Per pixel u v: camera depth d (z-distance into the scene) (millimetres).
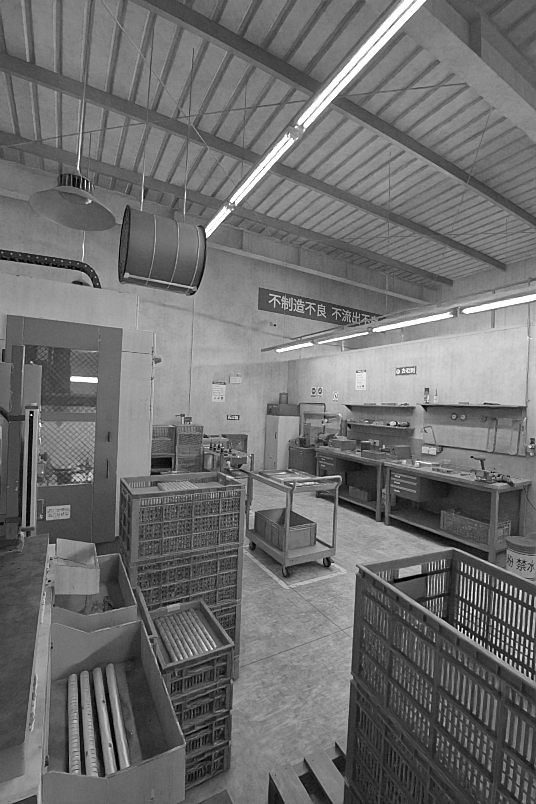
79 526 2364
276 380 8144
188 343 7113
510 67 3144
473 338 4488
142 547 1702
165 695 718
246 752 1535
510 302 3273
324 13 2961
